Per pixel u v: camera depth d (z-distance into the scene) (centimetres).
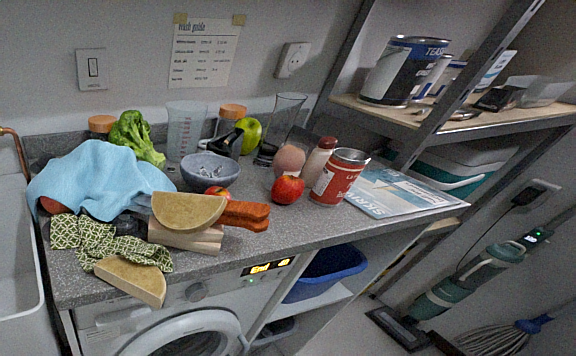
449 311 134.9
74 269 49.0
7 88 68.5
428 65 77.3
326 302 94.2
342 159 56.9
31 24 61.6
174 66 76.2
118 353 77.7
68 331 56.5
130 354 71.8
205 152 70.1
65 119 77.5
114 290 46.7
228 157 70.6
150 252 46.3
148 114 83.5
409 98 83.8
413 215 62.3
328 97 93.8
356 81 97.4
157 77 77.0
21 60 65.5
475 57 61.8
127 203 55.2
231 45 76.8
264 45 79.6
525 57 98.6
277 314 90.4
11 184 78.4
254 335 93.8
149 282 43.1
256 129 77.0
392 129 79.1
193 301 62.3
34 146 78.6
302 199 66.6
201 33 72.6
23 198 78.0
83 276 47.8
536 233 102.2
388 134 80.3
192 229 45.7
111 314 58.6
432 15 88.6
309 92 94.8
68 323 54.4
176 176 74.2
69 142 80.7
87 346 67.6
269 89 89.6
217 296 69.7
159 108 83.3
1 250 88.1
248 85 86.6
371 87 85.8
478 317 125.7
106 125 72.6
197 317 69.5
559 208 99.2
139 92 78.4
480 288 122.9
